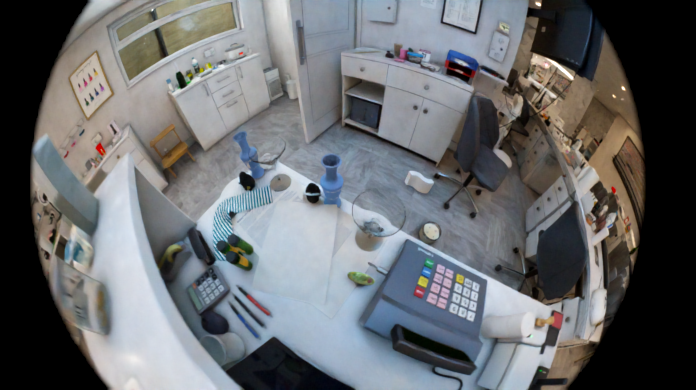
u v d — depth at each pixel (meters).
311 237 0.503
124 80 0.826
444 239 1.225
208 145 1.930
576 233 0.334
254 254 0.467
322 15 1.101
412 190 1.526
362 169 1.685
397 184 1.570
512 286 0.879
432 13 1.001
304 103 1.542
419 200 1.459
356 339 0.330
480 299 0.314
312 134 1.886
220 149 1.939
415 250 0.432
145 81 1.058
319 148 1.878
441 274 0.378
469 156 0.997
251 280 0.419
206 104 1.606
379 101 1.632
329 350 0.312
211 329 0.287
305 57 1.196
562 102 1.677
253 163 0.583
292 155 1.819
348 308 0.381
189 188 1.564
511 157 1.845
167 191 1.537
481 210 1.362
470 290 0.338
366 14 1.330
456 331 0.252
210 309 0.349
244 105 2.073
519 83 2.188
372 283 0.388
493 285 0.368
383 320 0.282
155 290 0.098
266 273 0.434
